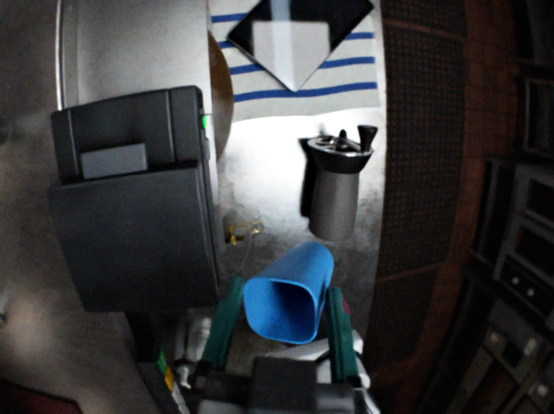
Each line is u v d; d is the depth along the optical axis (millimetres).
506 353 1351
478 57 1447
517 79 1486
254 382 125
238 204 574
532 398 1013
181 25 295
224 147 477
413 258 1850
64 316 350
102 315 358
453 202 1761
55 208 220
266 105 519
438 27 1351
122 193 227
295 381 126
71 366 383
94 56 287
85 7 261
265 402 114
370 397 404
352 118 552
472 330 2010
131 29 285
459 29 1366
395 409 2606
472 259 1982
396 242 1773
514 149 1723
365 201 614
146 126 245
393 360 2205
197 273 261
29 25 219
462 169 1691
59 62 249
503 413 1227
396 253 1802
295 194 585
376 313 1954
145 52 299
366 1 457
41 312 342
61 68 254
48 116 264
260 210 585
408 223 1744
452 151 1629
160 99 239
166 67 310
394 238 1766
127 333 401
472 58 1445
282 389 122
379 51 513
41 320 346
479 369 1591
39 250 313
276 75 487
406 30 1342
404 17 1314
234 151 540
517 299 1420
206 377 154
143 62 303
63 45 245
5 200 282
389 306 1955
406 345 2165
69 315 350
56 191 216
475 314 1952
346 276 671
